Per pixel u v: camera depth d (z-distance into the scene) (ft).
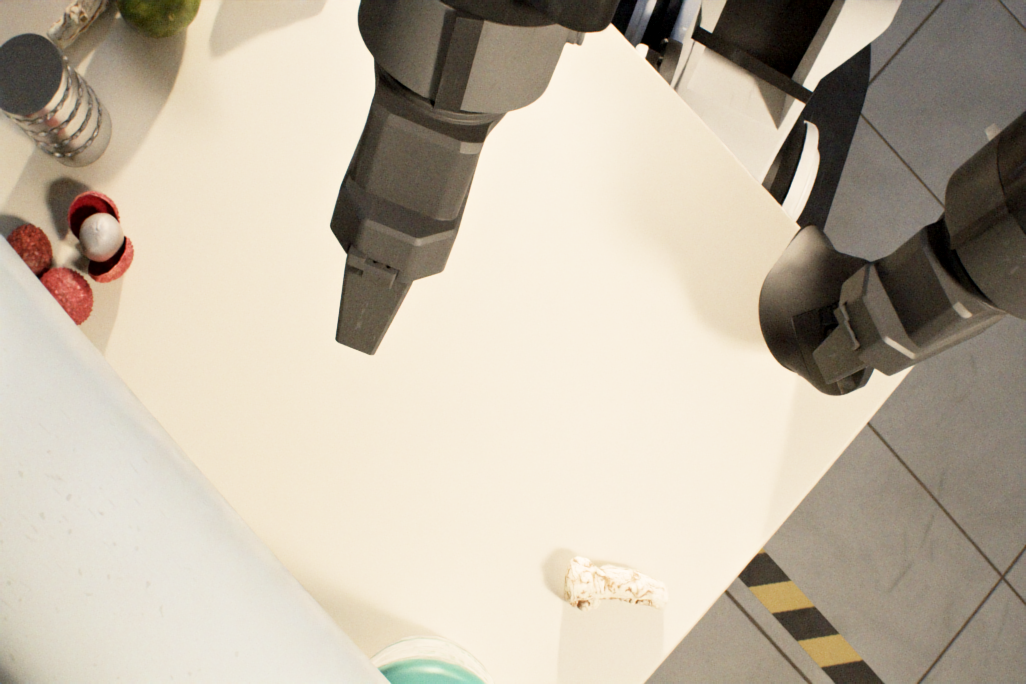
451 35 1.487
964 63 5.637
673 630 2.565
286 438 2.552
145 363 2.548
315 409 2.564
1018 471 5.429
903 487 5.380
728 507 2.603
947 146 5.580
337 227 1.704
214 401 2.550
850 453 5.380
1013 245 1.820
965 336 2.134
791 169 3.374
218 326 2.568
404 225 1.662
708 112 3.213
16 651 1.339
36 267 2.466
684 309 2.645
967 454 5.419
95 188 2.582
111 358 2.544
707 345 2.639
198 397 2.548
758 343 2.648
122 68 2.616
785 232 2.681
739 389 2.633
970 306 1.957
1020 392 5.471
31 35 2.228
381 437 2.567
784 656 5.260
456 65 1.508
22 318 1.439
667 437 2.610
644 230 2.658
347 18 2.665
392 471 2.561
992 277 1.876
